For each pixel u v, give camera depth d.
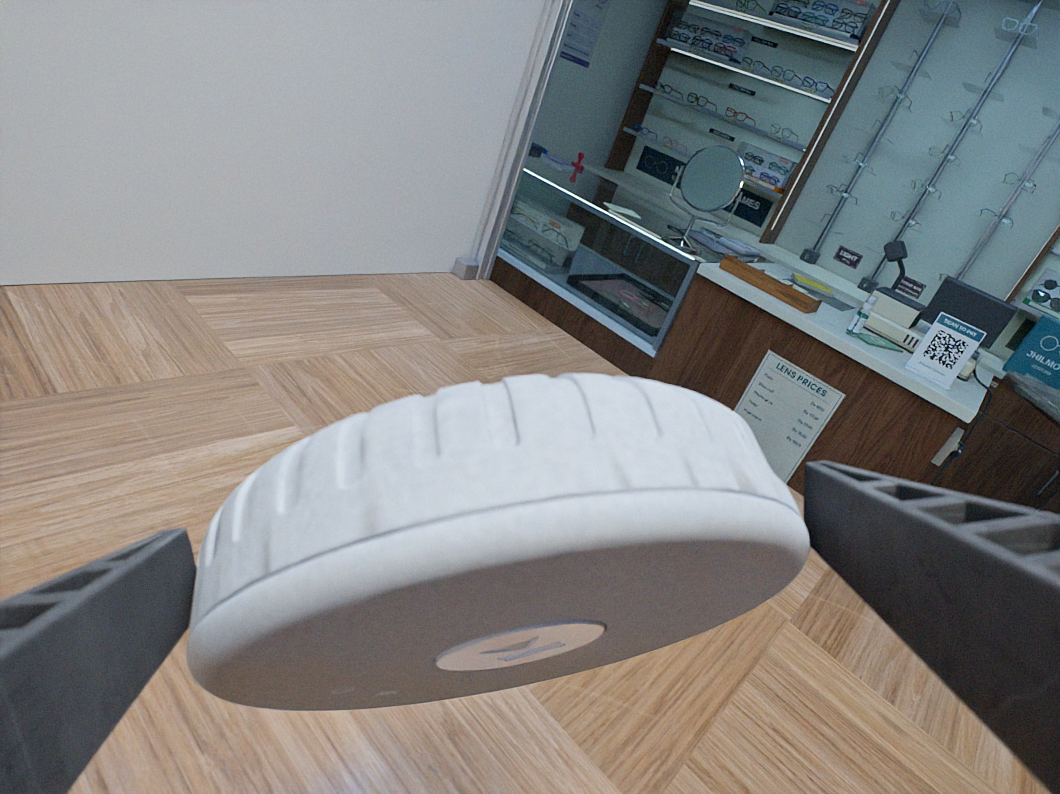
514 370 0.736
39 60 0.469
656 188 3.674
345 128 0.693
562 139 3.451
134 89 0.527
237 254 0.684
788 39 3.076
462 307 0.848
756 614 0.502
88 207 0.552
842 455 1.420
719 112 3.375
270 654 0.080
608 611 0.099
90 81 0.501
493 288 0.954
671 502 0.072
